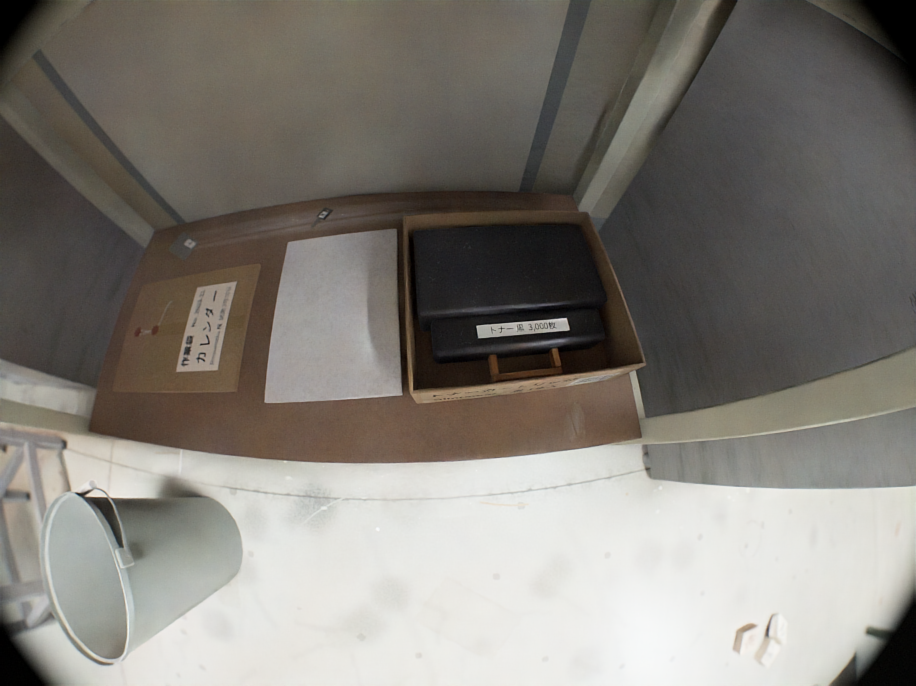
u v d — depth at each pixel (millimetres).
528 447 366
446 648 366
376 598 400
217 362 384
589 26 268
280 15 232
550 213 418
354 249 463
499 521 462
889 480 86
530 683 332
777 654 268
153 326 403
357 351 395
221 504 438
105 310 439
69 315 343
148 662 257
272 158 456
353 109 394
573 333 364
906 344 87
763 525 425
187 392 372
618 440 369
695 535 435
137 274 458
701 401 364
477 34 294
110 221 429
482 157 508
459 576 422
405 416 377
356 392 374
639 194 481
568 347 380
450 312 364
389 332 408
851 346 144
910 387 59
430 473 492
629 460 503
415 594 407
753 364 272
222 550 354
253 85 317
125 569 170
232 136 390
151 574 202
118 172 365
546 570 426
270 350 391
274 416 368
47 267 283
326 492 470
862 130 90
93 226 384
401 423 373
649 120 400
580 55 312
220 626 339
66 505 190
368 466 493
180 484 445
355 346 398
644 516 459
